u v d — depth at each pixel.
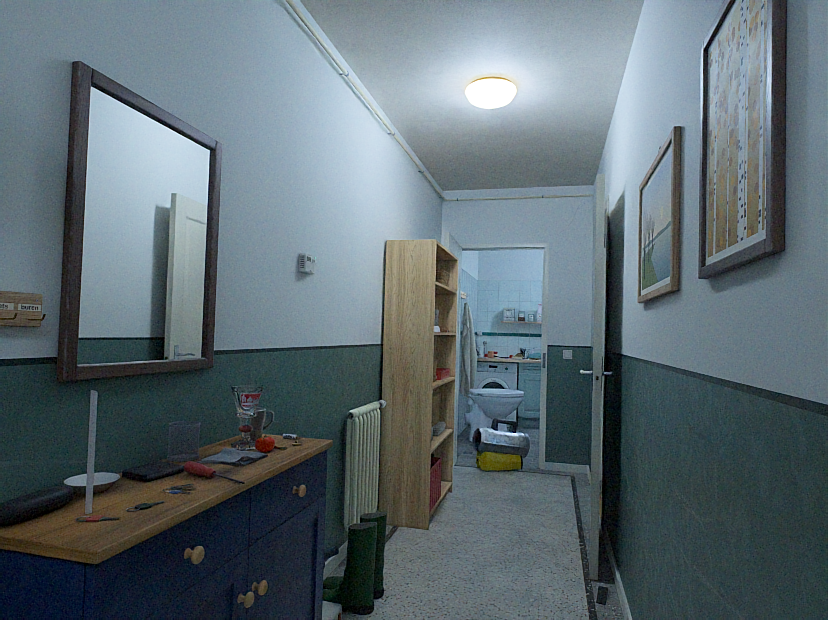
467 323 6.471
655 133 1.899
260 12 1.976
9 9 1.073
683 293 1.444
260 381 2.026
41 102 1.144
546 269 4.968
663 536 1.630
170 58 1.522
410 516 3.341
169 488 1.216
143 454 1.450
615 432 2.882
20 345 1.109
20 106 1.099
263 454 1.542
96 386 1.296
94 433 1.293
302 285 2.351
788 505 0.785
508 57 2.690
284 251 2.188
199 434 1.680
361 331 3.090
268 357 2.080
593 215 4.847
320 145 2.503
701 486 1.235
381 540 2.447
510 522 3.489
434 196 4.891
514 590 2.559
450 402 4.134
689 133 1.415
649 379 1.916
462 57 2.703
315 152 2.452
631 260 2.422
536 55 2.664
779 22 0.822
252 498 1.363
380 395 3.456
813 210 0.728
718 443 1.117
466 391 6.555
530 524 3.462
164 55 1.498
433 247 3.371
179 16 1.555
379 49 2.650
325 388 2.612
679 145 1.499
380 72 2.884
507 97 2.965
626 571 2.378
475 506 3.793
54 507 1.051
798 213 0.773
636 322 2.242
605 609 2.404
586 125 3.524
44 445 1.166
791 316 0.789
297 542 1.630
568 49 2.599
